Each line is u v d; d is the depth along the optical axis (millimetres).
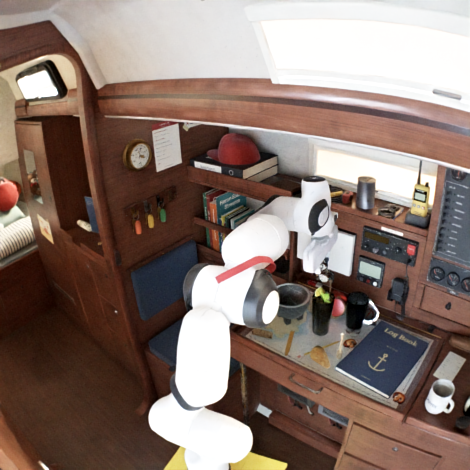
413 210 1337
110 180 1513
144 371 1957
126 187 1586
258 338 1400
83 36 1133
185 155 1792
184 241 1927
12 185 2962
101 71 1271
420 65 594
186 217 1916
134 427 1945
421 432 982
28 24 961
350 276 1561
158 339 1903
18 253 2581
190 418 815
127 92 1210
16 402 1982
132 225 1669
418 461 1036
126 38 1045
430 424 959
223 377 788
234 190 1681
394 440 1082
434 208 1213
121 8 906
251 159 1698
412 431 1011
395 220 1387
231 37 835
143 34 991
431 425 955
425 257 1305
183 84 1033
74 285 2315
